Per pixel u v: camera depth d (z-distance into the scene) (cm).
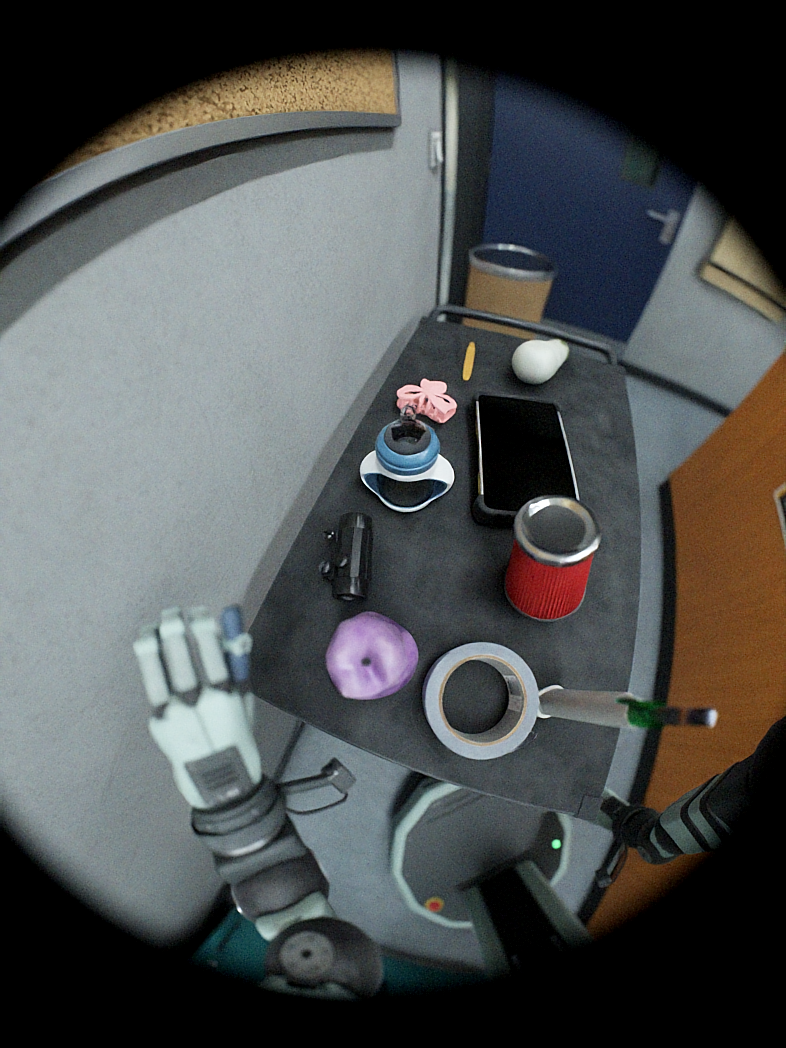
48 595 16.6
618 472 40.5
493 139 81.3
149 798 30.3
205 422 27.1
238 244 21.6
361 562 34.1
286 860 14.6
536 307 121.8
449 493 41.3
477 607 34.3
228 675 16.4
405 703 30.4
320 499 42.7
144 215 13.3
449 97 283.7
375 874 72.9
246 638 18.4
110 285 14.1
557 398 48.1
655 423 145.2
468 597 34.9
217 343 24.8
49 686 17.1
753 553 60.8
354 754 93.3
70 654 18.9
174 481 25.9
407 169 40.7
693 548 91.5
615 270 110.3
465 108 73.3
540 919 32.1
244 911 11.5
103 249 12.4
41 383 12.8
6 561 13.3
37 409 13.1
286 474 44.1
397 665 22.1
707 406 147.3
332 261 35.0
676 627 88.7
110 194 10.5
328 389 47.2
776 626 45.4
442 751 27.8
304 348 37.5
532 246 121.0
